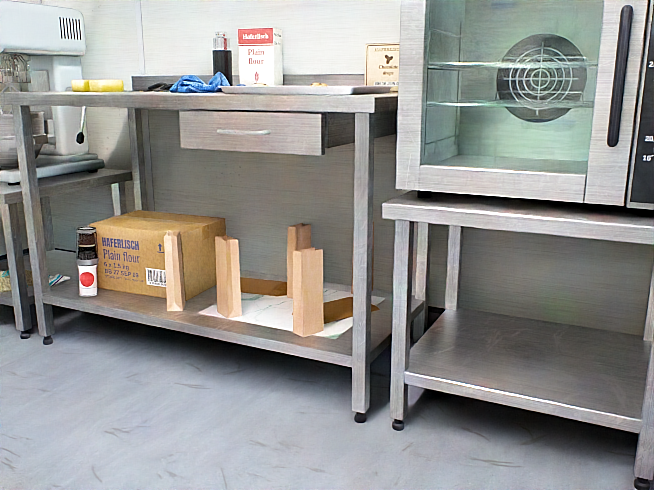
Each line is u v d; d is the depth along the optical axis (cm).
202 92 196.9
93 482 153.3
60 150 265.1
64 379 206.3
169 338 239.2
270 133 168.2
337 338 187.9
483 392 161.9
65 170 254.6
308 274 185.6
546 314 214.7
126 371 212.0
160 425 178.7
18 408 188.0
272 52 216.9
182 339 238.3
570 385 163.1
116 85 211.6
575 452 165.5
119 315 212.7
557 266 209.5
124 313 211.4
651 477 147.7
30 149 216.8
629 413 149.3
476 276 222.5
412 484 152.4
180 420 181.3
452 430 176.0
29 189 218.3
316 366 215.6
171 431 175.6
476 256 220.9
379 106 156.3
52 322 233.2
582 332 197.5
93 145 288.6
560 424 179.0
